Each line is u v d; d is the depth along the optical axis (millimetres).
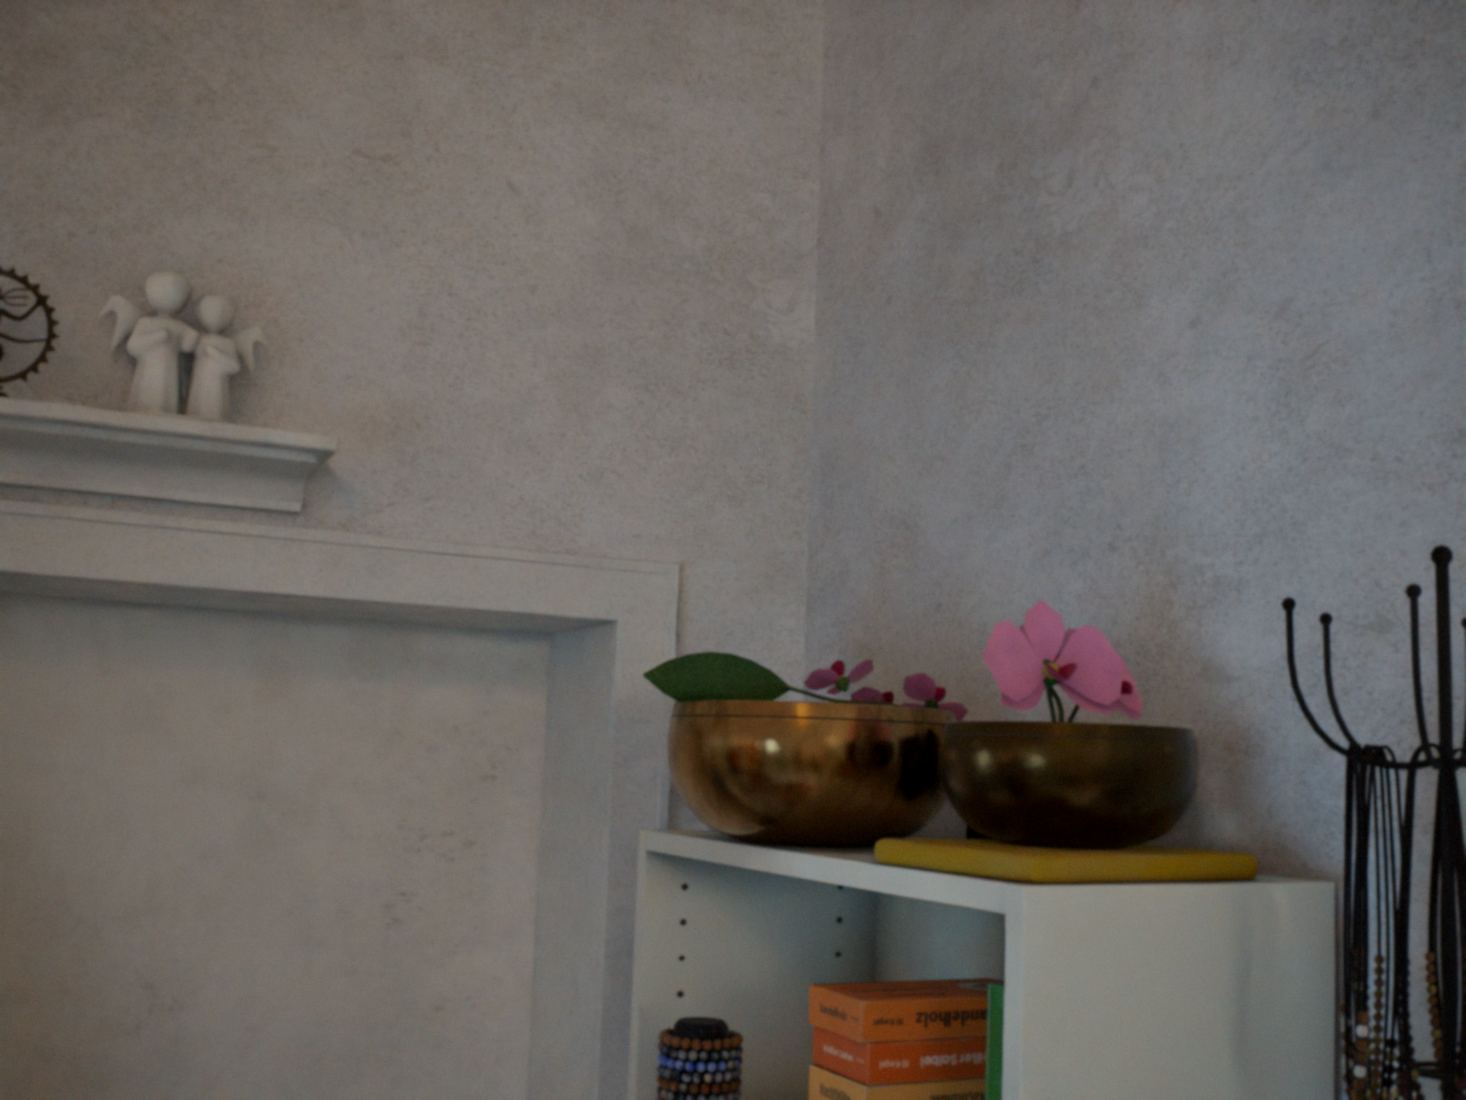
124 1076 1536
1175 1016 905
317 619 1674
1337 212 1044
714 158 1718
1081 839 946
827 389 1707
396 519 1516
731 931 1404
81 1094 1516
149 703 1588
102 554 1379
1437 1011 833
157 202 1448
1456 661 922
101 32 1441
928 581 1480
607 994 1540
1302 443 1055
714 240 1706
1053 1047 864
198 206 1464
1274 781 1049
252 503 1434
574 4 1664
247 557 1435
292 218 1503
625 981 1550
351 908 1655
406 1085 1658
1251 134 1128
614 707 1578
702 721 1184
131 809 1569
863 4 1714
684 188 1697
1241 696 1086
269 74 1508
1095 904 888
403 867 1684
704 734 1178
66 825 1539
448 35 1596
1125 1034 887
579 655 1687
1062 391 1314
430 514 1531
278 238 1495
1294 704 1040
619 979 1547
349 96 1542
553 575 1565
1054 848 963
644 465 1639
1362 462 1005
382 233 1541
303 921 1631
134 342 1351
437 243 1566
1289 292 1079
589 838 1605
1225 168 1151
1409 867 766
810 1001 1045
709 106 1723
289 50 1520
